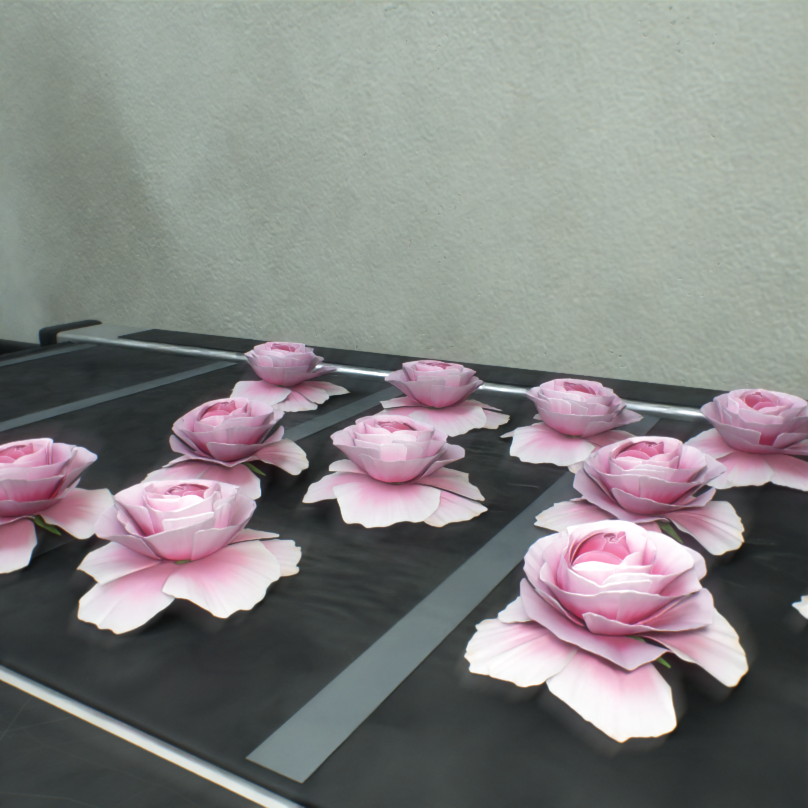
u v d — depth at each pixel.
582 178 0.849
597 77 0.817
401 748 0.276
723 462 0.521
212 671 0.322
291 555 0.413
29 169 1.300
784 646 0.332
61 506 0.454
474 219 0.923
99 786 0.248
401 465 0.455
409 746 0.277
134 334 1.005
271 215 1.071
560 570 0.323
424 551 0.423
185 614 0.365
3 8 1.242
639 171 0.818
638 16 0.784
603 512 0.438
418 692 0.306
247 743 0.280
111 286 1.266
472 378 0.655
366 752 0.274
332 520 0.464
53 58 1.212
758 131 0.755
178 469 0.523
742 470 0.506
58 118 1.237
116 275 1.254
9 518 0.435
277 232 1.073
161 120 1.131
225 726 0.289
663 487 0.409
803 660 0.322
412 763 0.269
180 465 0.531
